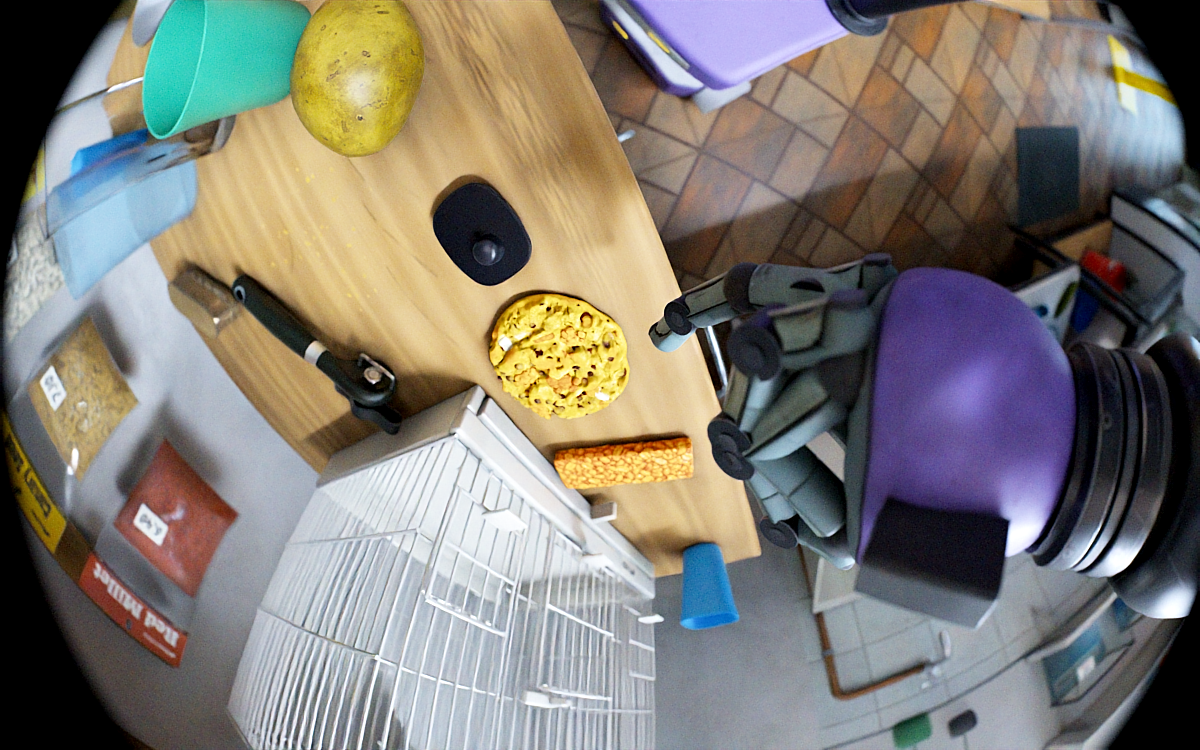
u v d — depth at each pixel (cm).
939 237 97.2
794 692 65.2
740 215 100.8
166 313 20.3
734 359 9.3
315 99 9.5
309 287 22.1
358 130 11.8
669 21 26.2
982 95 60.8
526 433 30.8
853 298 6.6
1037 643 32.4
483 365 26.5
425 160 17.6
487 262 19.9
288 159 16.0
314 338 22.8
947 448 5.2
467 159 17.8
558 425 30.1
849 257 106.1
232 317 21.6
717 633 88.4
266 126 14.1
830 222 99.7
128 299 14.6
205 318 18.9
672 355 25.8
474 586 45.1
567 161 18.1
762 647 79.5
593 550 34.0
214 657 13.5
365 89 10.3
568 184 18.9
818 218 99.3
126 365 14.2
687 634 91.6
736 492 35.9
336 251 20.6
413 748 27.6
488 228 19.6
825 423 8.0
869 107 75.6
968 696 37.1
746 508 37.9
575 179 18.7
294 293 22.3
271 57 9.0
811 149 86.6
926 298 5.9
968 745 25.8
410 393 28.4
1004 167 74.4
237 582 21.5
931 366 5.3
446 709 38.6
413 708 11.3
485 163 18.0
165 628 8.7
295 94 9.1
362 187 18.1
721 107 82.0
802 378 8.2
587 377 25.2
